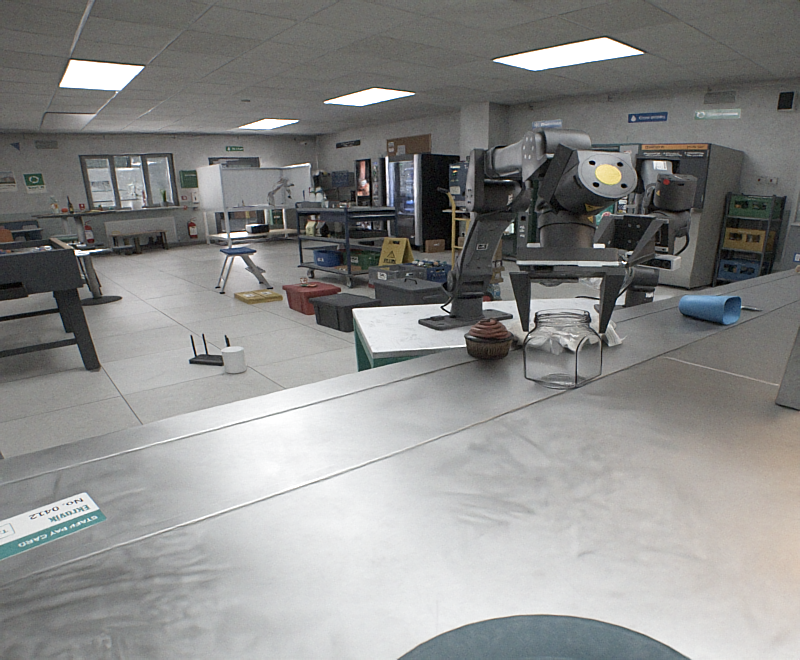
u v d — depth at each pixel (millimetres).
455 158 7439
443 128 7752
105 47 3438
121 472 410
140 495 378
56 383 2481
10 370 2665
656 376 519
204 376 2612
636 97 5362
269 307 4170
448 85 5470
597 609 219
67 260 2368
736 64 3969
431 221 7619
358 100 6254
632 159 4992
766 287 1319
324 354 2976
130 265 7005
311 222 5182
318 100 6225
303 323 3661
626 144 4973
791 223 4267
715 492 312
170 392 2394
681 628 205
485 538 273
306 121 8103
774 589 225
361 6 2903
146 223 8890
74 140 7641
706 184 4497
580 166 460
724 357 580
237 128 8520
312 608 219
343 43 3715
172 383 2509
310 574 242
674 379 510
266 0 2740
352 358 2909
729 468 340
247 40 3512
